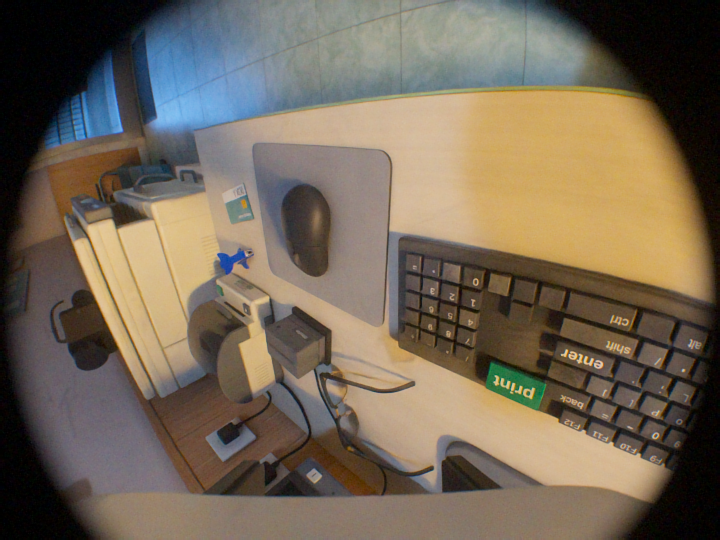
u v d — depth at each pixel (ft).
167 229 1.922
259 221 1.513
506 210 0.718
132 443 2.166
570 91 0.534
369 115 0.868
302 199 1.056
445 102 0.711
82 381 2.768
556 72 2.232
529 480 0.951
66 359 3.077
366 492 1.826
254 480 0.330
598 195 0.575
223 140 1.463
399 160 0.862
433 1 2.592
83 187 8.646
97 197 9.050
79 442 2.135
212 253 2.202
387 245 1.005
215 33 4.968
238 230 1.707
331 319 1.410
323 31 3.540
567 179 0.604
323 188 1.097
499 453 1.022
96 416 2.385
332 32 3.467
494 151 0.683
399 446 1.432
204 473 1.944
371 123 0.874
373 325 1.200
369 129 0.887
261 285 1.771
